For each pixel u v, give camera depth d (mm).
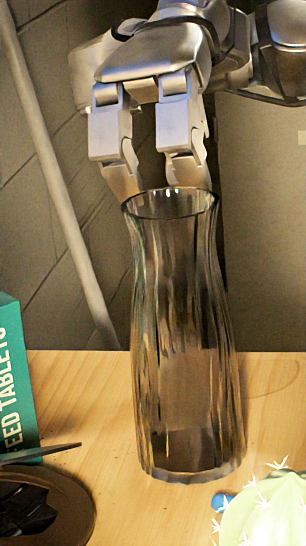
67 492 784
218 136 2373
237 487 826
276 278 2488
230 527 398
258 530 381
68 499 778
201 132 913
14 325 814
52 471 810
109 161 858
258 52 1099
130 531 778
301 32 1062
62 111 1934
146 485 831
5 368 817
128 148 857
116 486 831
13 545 731
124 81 850
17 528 752
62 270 1941
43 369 1006
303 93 1104
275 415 920
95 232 2154
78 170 2037
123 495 819
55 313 1899
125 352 1033
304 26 1066
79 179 2043
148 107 2603
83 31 2054
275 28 1066
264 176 2399
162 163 2761
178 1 922
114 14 2278
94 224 2147
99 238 2183
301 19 1071
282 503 385
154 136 2669
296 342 2544
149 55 846
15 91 1688
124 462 861
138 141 2506
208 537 770
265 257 2470
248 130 2363
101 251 2198
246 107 2344
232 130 2365
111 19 2255
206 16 905
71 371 1001
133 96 861
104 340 1601
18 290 1711
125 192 875
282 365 1000
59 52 1909
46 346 1848
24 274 1739
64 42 1937
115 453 873
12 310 809
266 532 381
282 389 960
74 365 1012
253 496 393
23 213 1734
